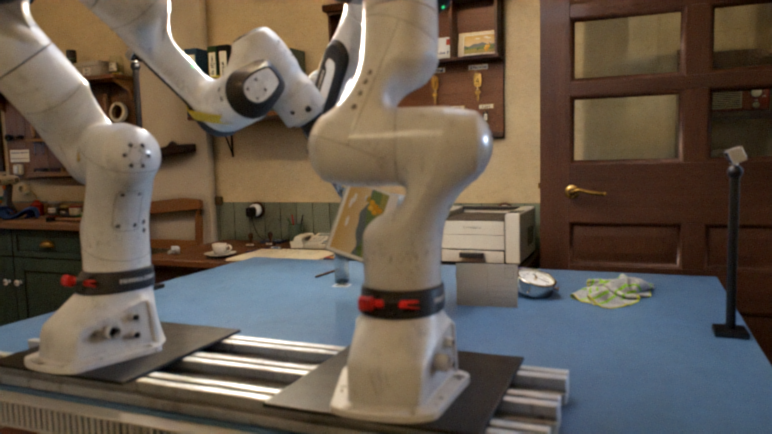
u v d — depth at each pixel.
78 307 1.006
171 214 3.381
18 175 3.869
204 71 2.973
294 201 3.131
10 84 0.933
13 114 3.830
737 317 1.339
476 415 0.759
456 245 2.329
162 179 3.381
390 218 0.835
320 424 0.815
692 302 1.481
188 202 3.251
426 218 0.821
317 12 2.975
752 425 0.815
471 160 0.808
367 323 0.829
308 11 2.993
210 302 1.614
